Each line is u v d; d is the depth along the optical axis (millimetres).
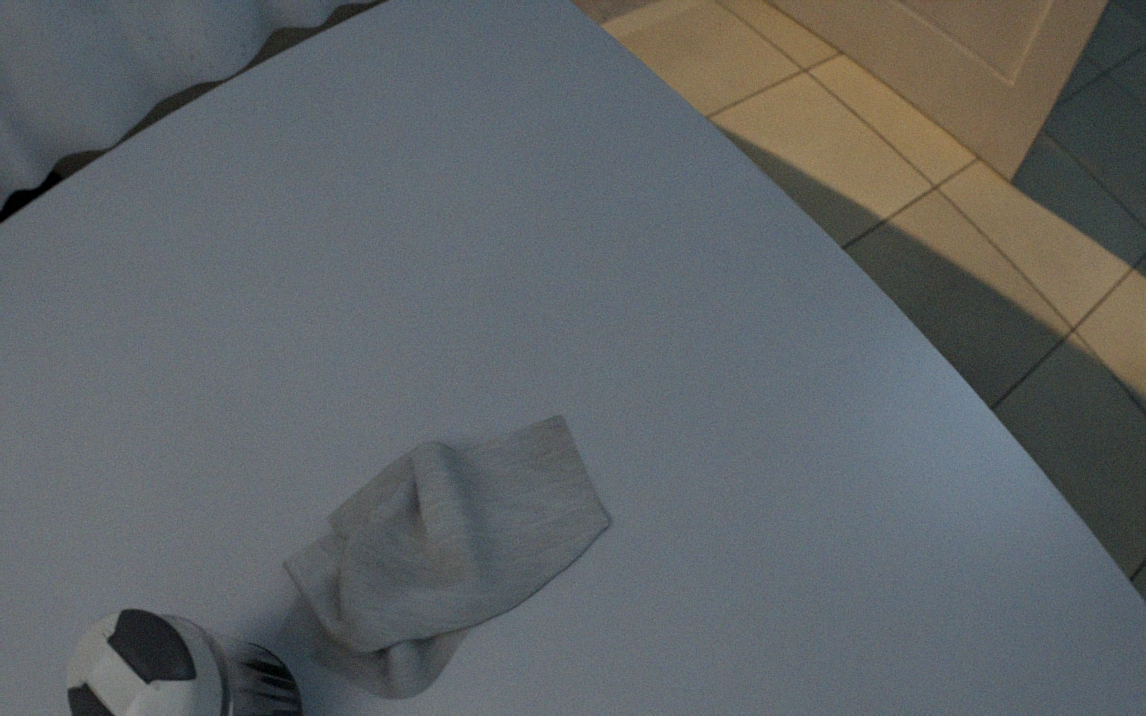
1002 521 415
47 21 471
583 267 508
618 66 601
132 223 547
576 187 541
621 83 591
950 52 1548
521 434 453
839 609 398
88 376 483
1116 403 1357
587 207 532
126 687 258
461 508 411
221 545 425
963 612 391
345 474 445
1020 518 415
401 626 378
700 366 472
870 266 1528
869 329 480
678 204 531
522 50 615
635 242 517
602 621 401
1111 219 1582
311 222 536
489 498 432
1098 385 1379
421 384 472
